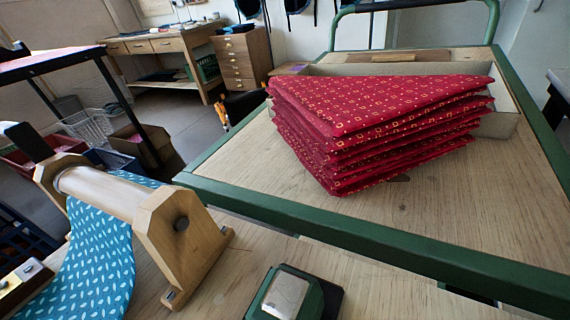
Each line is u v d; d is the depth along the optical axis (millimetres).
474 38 1949
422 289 195
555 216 250
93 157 1919
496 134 357
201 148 2030
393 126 265
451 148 337
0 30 2365
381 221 277
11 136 243
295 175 366
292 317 137
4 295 229
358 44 2367
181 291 210
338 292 194
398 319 181
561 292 196
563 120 1596
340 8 2085
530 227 244
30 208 1713
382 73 604
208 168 416
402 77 338
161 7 3155
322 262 226
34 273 247
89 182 228
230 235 257
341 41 2421
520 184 289
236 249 252
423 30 2067
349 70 637
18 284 236
